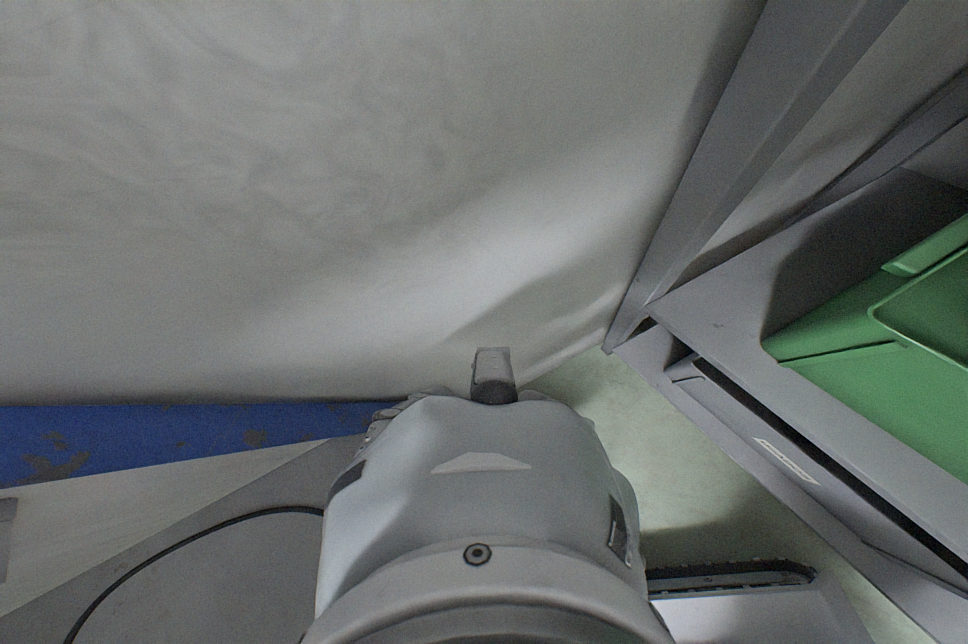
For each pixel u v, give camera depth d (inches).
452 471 2.56
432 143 4.25
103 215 3.20
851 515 17.84
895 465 10.69
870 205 15.02
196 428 5.93
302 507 11.25
